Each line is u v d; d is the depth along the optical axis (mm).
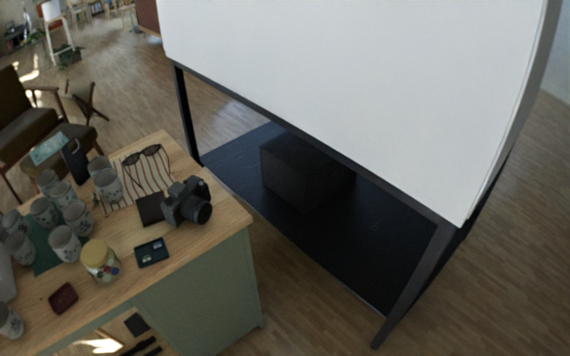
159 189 879
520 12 332
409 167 650
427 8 448
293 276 1502
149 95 2897
